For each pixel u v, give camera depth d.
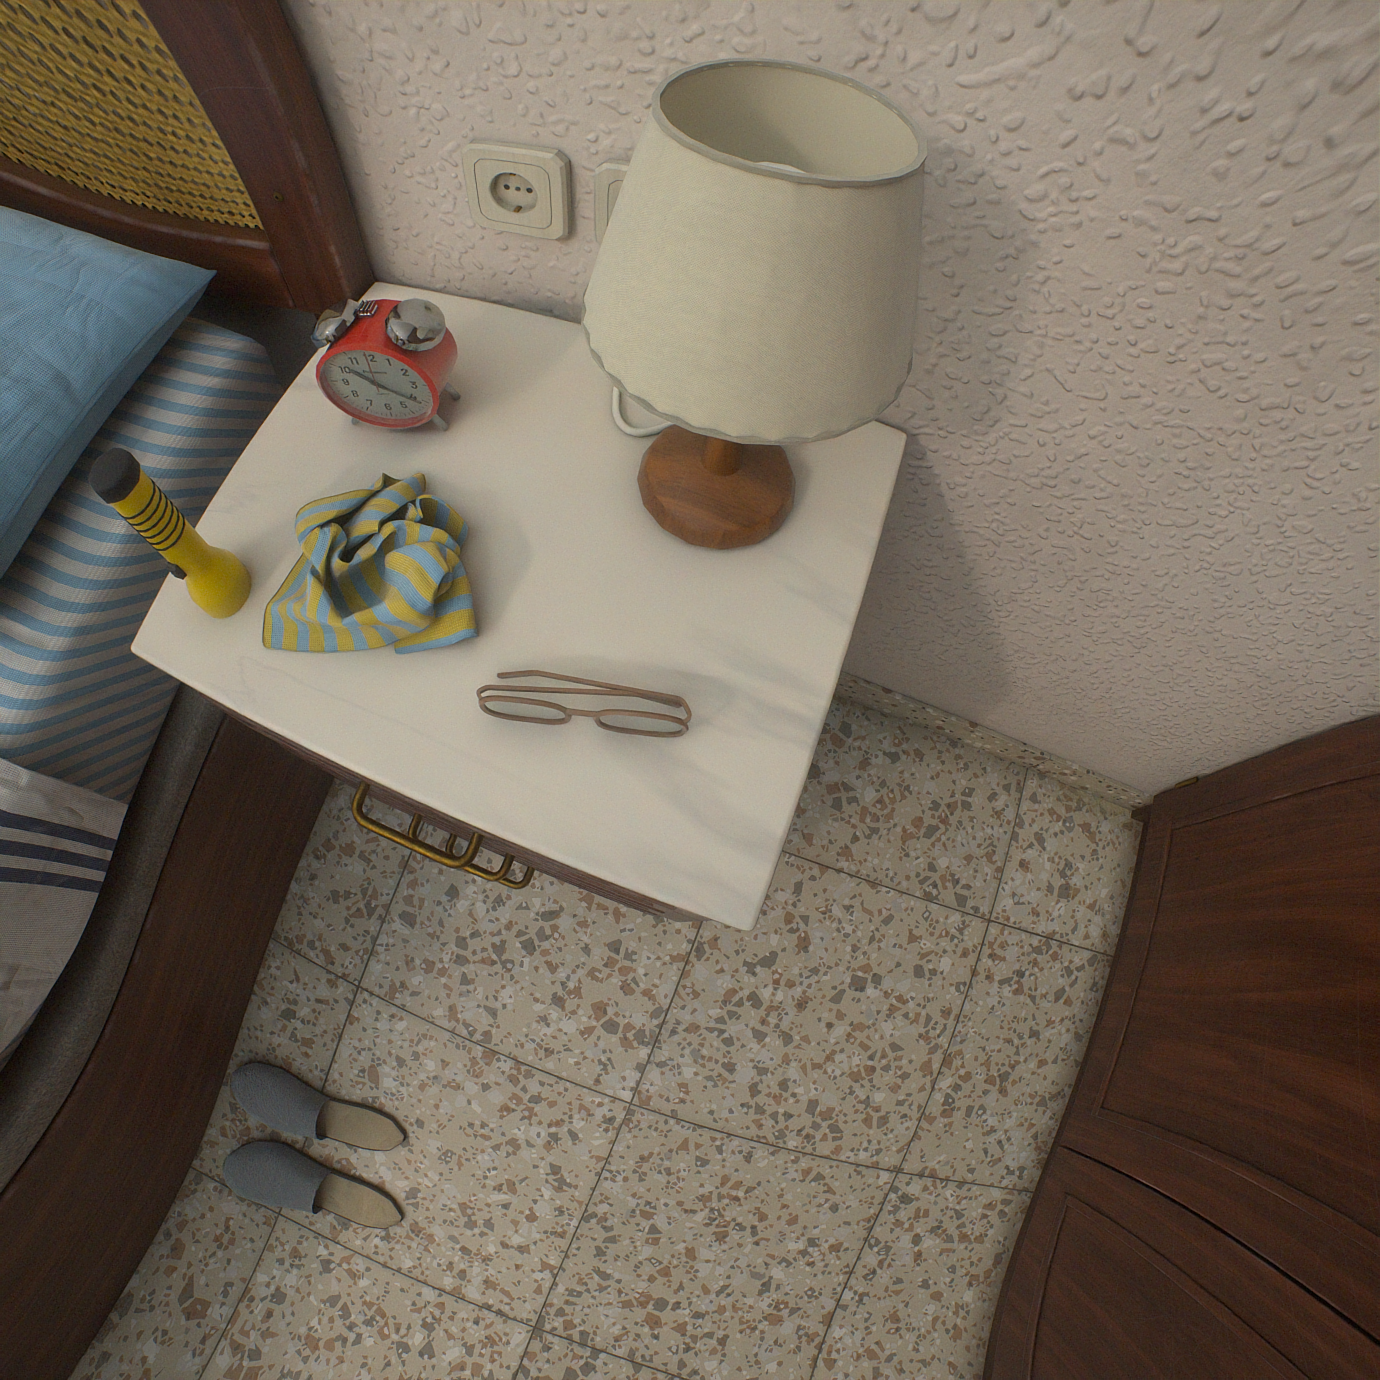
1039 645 0.766
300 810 0.906
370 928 0.927
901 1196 0.850
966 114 0.296
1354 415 0.342
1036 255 0.361
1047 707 0.887
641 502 0.500
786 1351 0.762
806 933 0.973
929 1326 0.781
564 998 0.922
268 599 0.458
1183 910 0.795
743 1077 0.903
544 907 0.959
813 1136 0.879
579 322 0.572
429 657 0.454
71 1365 0.695
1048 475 0.534
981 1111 0.898
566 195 0.435
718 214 0.238
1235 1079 0.577
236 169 0.421
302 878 0.939
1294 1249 0.480
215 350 0.528
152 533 0.351
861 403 0.324
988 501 0.595
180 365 0.520
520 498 0.495
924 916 0.990
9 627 0.433
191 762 0.630
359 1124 0.823
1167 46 0.242
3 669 0.423
